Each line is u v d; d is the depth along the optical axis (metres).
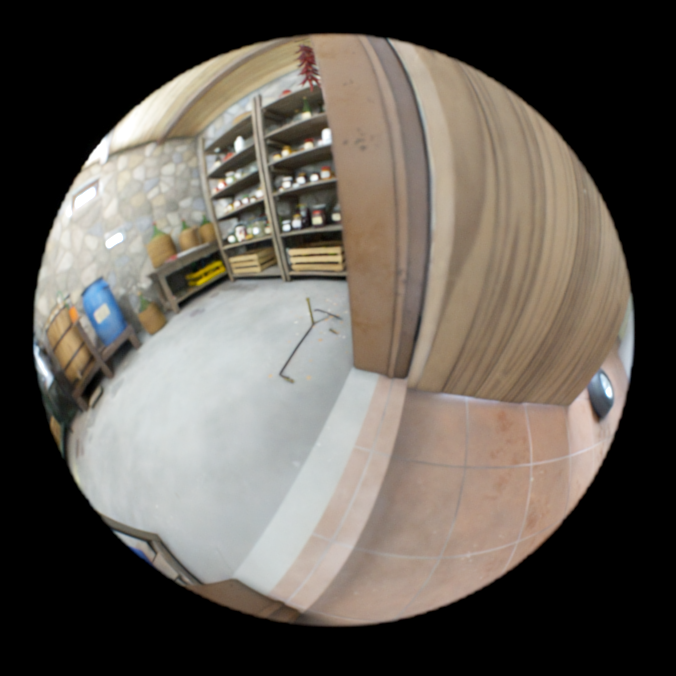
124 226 0.835
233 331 1.062
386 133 0.216
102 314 0.689
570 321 0.191
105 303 0.715
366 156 0.270
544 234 0.157
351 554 0.199
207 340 1.018
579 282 0.132
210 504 0.293
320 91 0.482
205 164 1.049
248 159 1.132
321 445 0.483
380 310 0.511
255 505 0.321
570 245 0.116
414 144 0.213
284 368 0.766
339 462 0.434
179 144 0.868
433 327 0.421
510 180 0.142
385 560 0.168
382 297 0.483
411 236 0.354
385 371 0.659
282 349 0.870
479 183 0.186
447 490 0.299
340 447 0.473
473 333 0.377
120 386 0.683
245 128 0.824
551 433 0.252
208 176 1.155
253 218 1.586
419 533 0.217
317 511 0.316
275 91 0.576
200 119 0.662
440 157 0.189
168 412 0.572
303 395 0.644
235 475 0.395
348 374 0.703
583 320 0.154
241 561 0.144
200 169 1.417
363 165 0.287
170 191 1.208
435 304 0.384
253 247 1.962
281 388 0.679
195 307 1.547
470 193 0.209
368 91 0.138
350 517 0.296
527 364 0.331
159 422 0.520
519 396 0.398
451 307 0.369
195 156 1.222
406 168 0.259
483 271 0.286
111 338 0.813
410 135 0.201
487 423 0.419
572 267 0.136
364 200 0.342
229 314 1.269
